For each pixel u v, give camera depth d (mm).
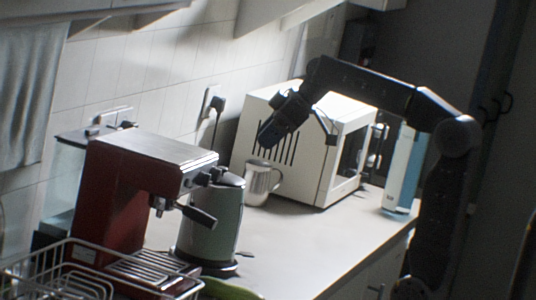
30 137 2559
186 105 3491
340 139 3621
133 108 3172
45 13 1944
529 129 5689
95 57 2897
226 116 3811
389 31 4947
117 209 2704
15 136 2504
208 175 2706
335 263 3247
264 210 3573
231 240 2949
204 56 3509
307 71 2694
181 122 3493
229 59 3695
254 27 3644
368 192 4021
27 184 2771
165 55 3261
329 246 3377
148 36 3131
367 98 2616
